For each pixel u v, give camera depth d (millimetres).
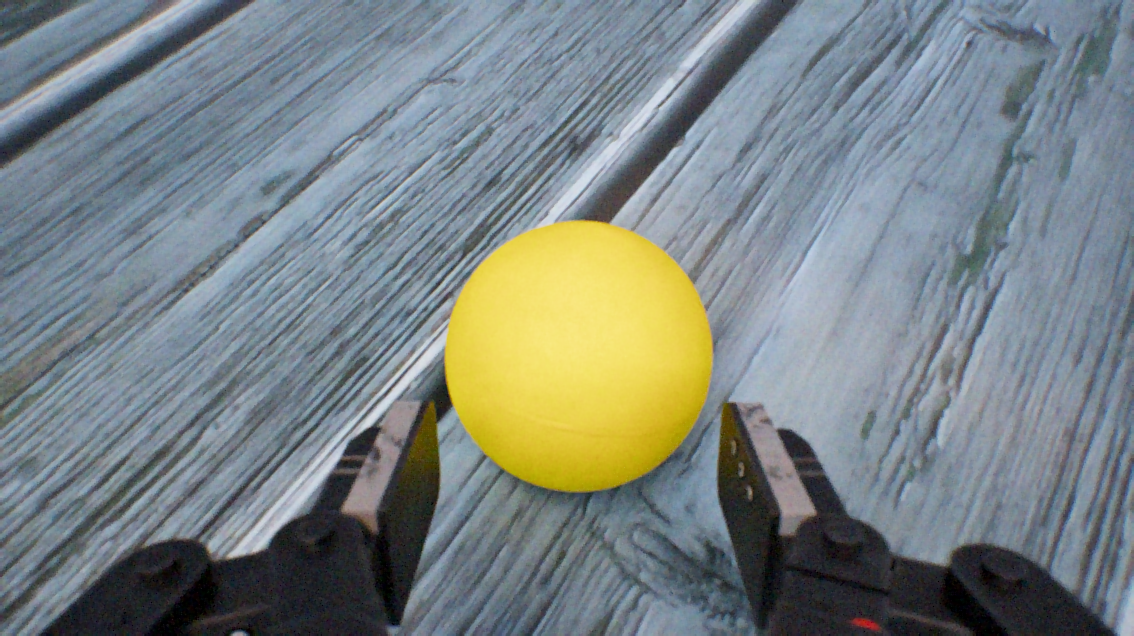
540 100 280
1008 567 92
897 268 238
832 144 269
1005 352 222
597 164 262
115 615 87
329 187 255
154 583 92
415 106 277
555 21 306
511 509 194
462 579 184
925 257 241
